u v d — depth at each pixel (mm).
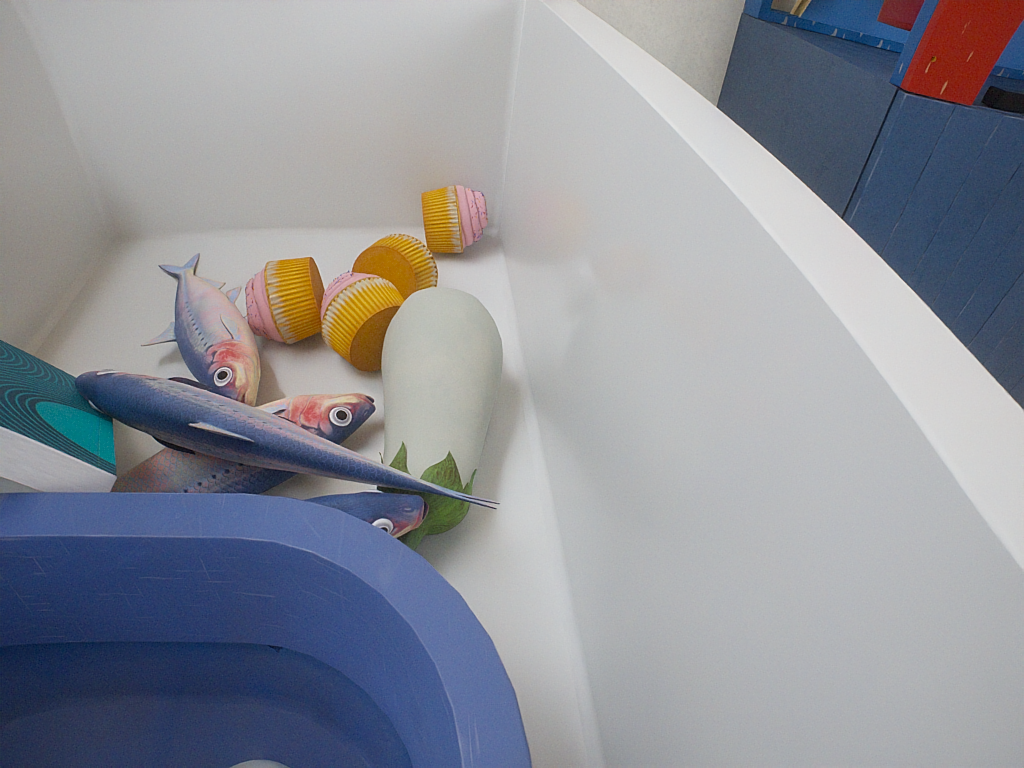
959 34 600
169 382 275
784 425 115
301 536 170
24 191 358
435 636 152
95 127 414
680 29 1047
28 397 209
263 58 407
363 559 167
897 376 86
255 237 506
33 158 366
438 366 311
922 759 73
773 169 149
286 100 434
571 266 286
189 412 251
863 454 91
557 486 316
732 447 136
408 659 159
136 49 381
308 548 167
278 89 427
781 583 113
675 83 207
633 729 192
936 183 758
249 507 174
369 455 341
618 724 208
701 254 152
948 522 72
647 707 181
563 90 297
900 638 79
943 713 70
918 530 78
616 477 220
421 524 276
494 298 471
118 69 388
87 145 422
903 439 82
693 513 156
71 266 420
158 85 403
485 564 296
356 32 407
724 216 139
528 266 398
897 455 83
